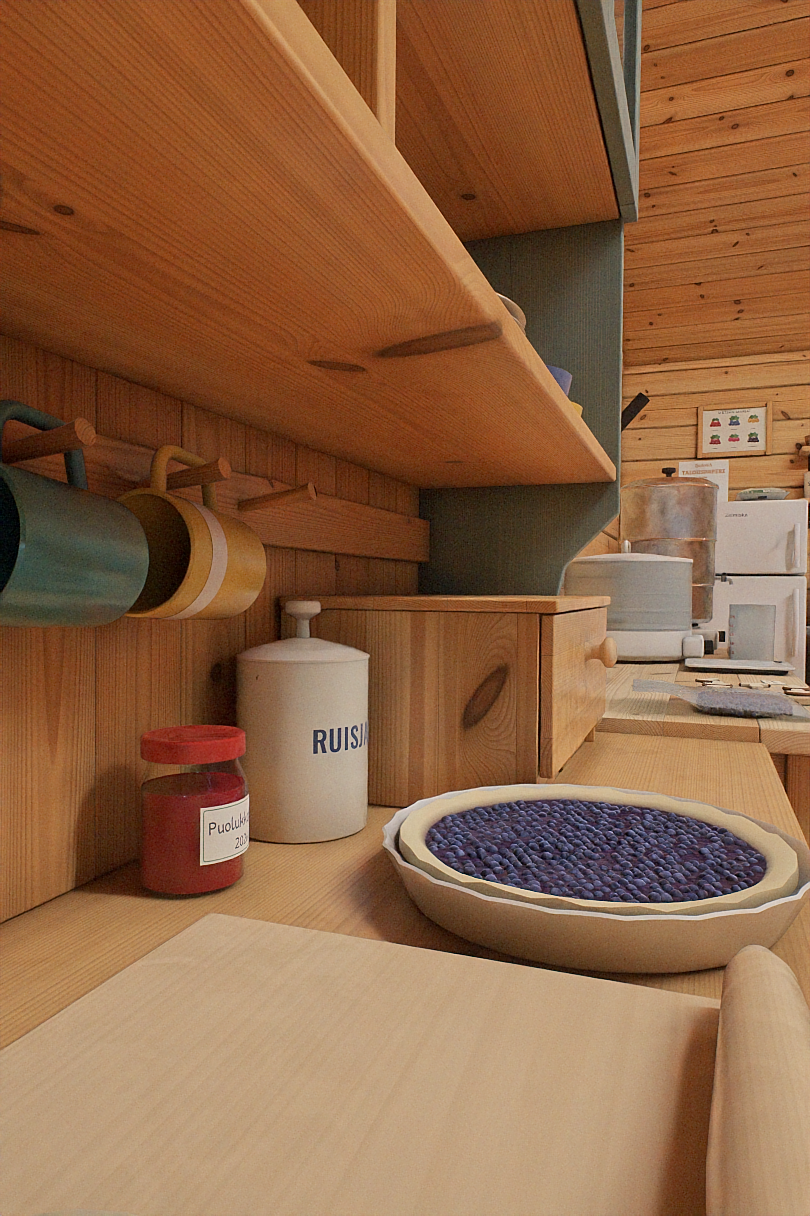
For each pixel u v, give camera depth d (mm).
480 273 407
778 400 3949
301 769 618
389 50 303
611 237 1055
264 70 224
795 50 2625
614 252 1054
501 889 428
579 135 859
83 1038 321
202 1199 237
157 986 362
